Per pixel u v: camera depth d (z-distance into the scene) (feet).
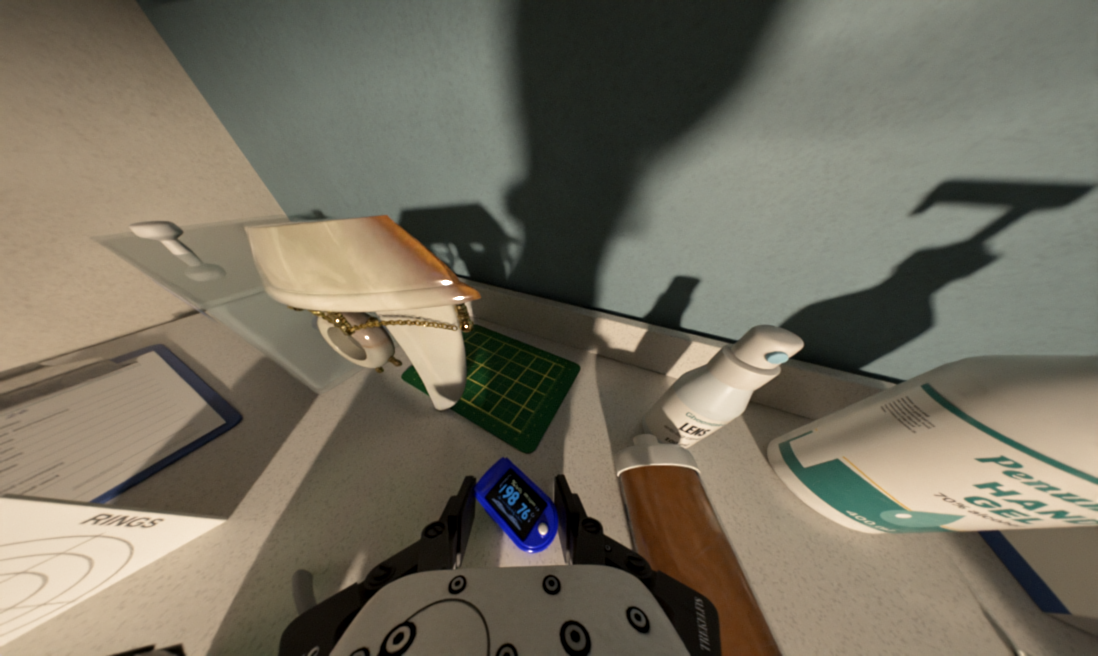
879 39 0.347
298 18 0.662
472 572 0.246
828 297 0.571
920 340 0.551
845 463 0.447
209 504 0.495
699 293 0.693
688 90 0.453
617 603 0.215
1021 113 0.339
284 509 0.492
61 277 0.899
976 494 0.331
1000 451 0.305
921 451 0.363
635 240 0.671
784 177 0.475
